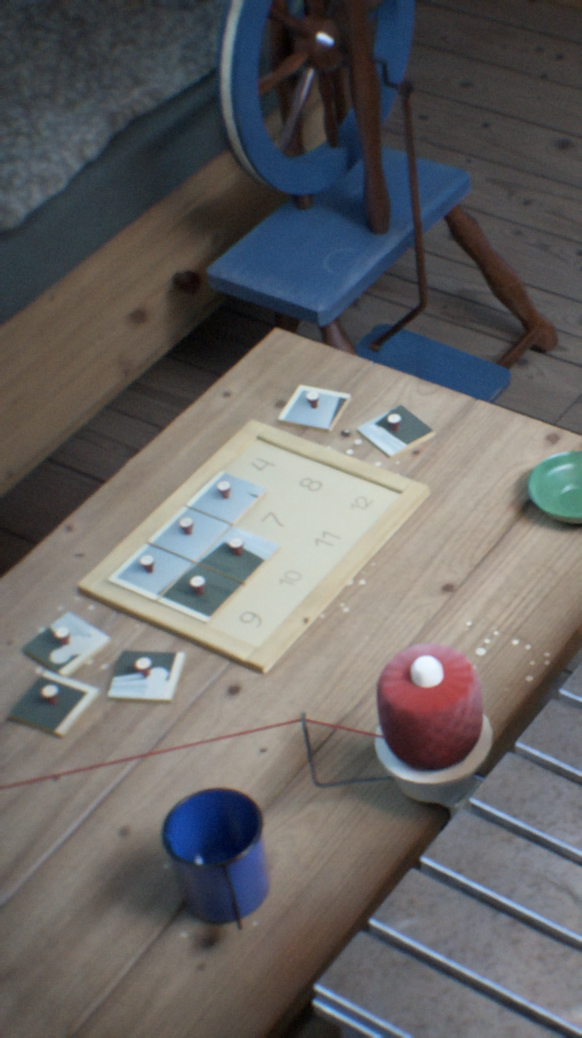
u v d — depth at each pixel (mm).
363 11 2505
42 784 1788
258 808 1653
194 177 2818
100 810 1765
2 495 2670
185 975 1635
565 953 1276
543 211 3313
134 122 2742
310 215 2777
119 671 1880
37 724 1833
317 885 1699
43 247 2575
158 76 2791
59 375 2683
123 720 1842
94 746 1820
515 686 1862
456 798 1756
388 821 1748
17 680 1883
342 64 2640
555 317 3098
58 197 2610
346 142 2696
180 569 1974
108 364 2771
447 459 2102
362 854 1722
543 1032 1233
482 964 1271
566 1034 1246
